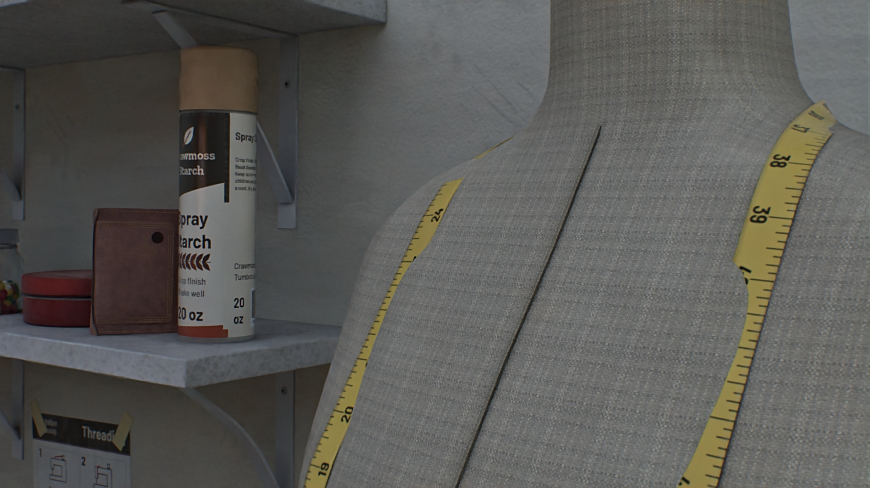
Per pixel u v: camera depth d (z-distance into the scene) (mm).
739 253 344
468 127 836
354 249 911
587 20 420
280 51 959
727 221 354
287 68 954
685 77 397
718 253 348
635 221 376
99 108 1131
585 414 342
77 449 1162
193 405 1043
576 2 424
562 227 397
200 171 787
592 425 338
